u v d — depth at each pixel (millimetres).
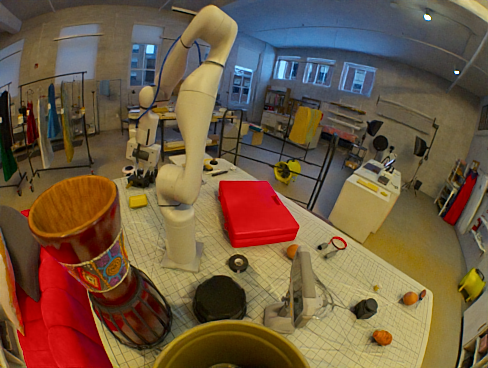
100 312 207
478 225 1673
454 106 3210
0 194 1091
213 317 359
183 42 351
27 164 2071
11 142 1135
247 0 2920
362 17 2715
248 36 6405
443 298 1175
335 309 463
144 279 303
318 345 356
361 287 542
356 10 2525
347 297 504
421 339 294
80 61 3039
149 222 674
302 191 3178
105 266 180
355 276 589
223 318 362
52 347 202
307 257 335
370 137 5909
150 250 558
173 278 488
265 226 666
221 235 698
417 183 4714
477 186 2026
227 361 293
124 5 2910
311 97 7279
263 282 538
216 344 260
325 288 537
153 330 277
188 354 222
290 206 971
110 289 200
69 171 2317
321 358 320
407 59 3684
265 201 819
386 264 650
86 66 3264
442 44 1765
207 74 356
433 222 2920
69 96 3277
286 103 8163
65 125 1779
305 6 3132
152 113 551
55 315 341
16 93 1723
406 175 5162
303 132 3658
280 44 7036
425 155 4439
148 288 298
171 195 400
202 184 1012
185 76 5689
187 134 372
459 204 2652
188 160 385
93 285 175
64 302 439
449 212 2894
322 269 613
